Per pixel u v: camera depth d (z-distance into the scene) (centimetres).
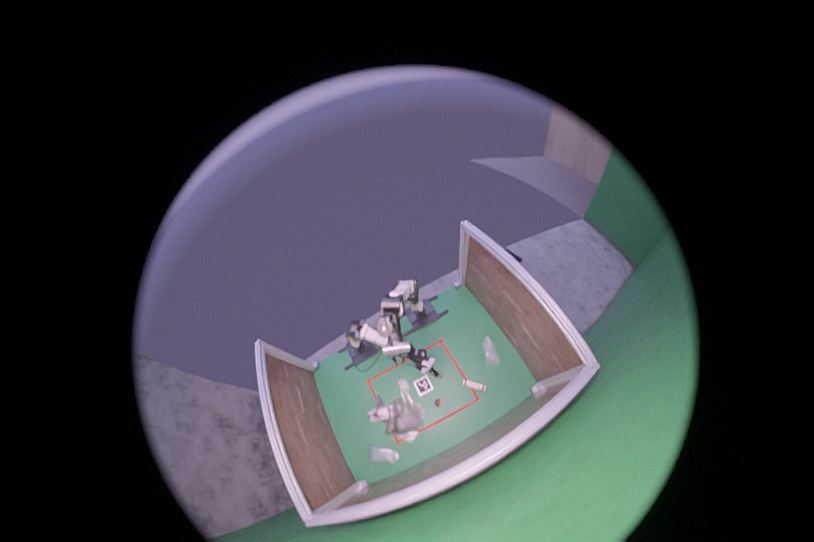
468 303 126.0
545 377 89.3
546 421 46.6
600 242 217.1
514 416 79.7
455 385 108.9
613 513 8.9
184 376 90.4
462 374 110.5
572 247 219.2
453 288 132.1
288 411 79.9
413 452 99.0
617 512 8.4
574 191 295.5
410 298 85.8
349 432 108.2
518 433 47.2
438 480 46.3
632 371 34.3
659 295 39.3
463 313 124.0
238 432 136.6
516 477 42.1
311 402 105.1
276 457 54.6
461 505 44.2
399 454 99.7
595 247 214.0
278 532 57.9
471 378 108.8
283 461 54.5
